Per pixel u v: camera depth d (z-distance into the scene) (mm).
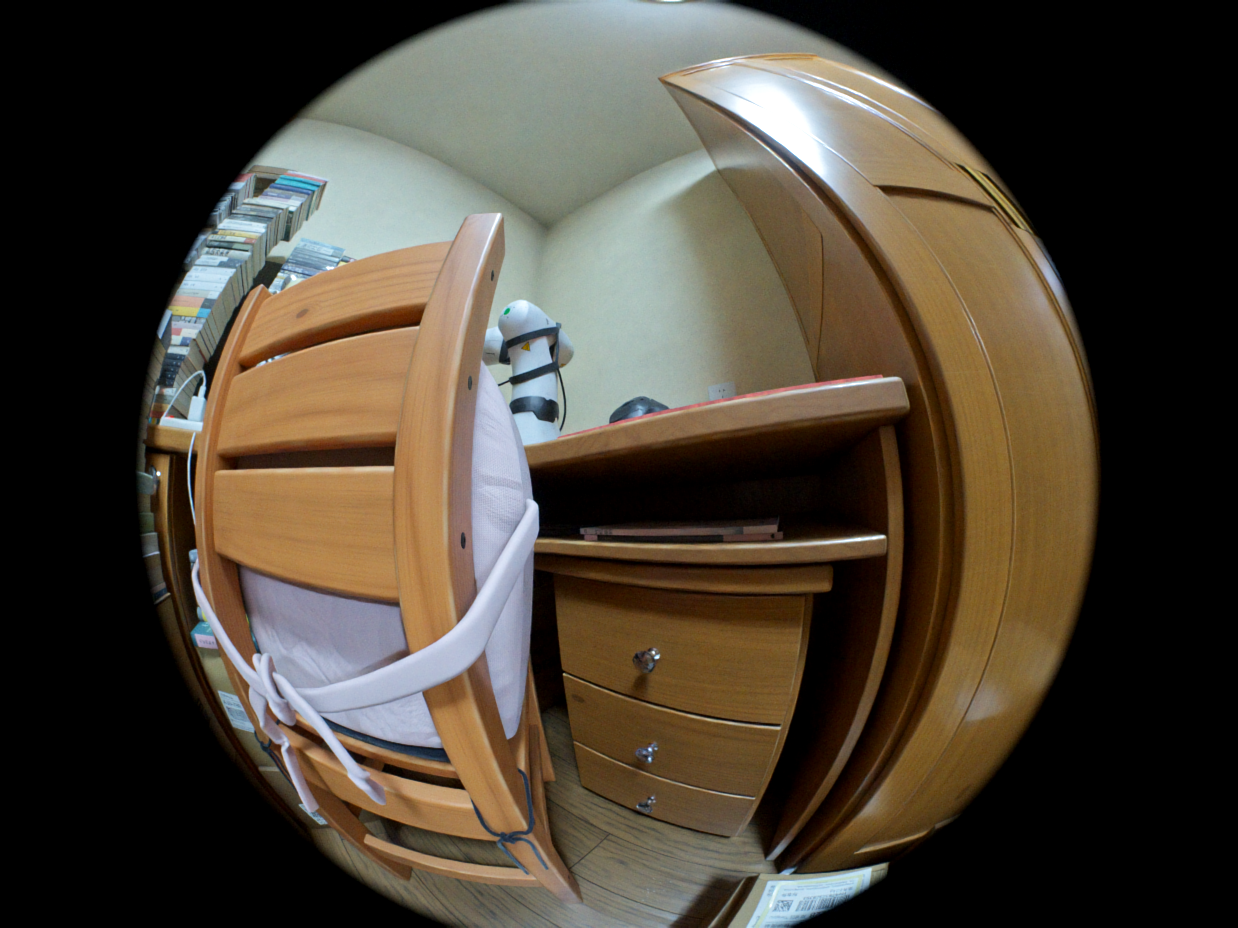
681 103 369
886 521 168
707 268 827
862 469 238
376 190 475
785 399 200
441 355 124
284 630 96
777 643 229
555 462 339
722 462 368
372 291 125
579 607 379
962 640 65
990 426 70
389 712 120
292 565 90
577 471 401
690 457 320
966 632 65
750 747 213
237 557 64
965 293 68
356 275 121
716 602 274
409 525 111
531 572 207
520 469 200
